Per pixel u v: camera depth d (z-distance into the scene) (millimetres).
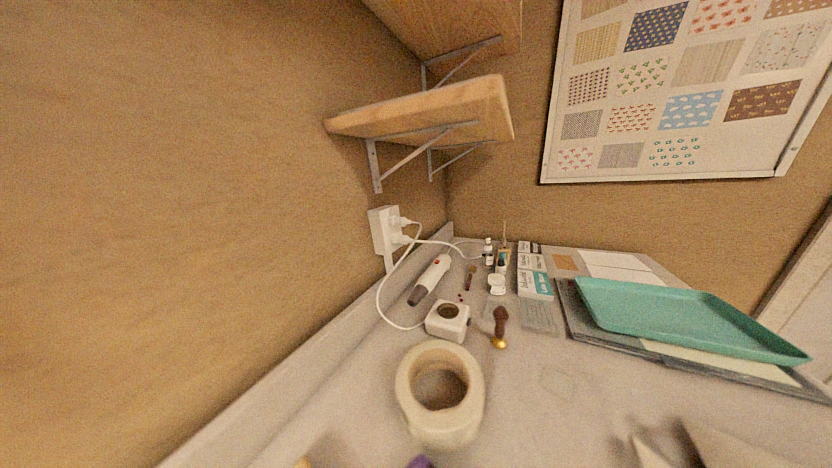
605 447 201
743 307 547
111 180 142
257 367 237
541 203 670
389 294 422
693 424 201
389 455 206
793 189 442
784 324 518
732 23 397
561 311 385
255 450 209
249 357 229
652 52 452
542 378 269
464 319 338
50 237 125
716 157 467
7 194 114
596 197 599
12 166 114
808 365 545
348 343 322
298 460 208
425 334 354
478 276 527
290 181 254
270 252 240
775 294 502
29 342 122
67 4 124
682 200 523
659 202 543
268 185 232
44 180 122
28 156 118
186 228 177
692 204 518
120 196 146
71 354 134
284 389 232
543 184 647
